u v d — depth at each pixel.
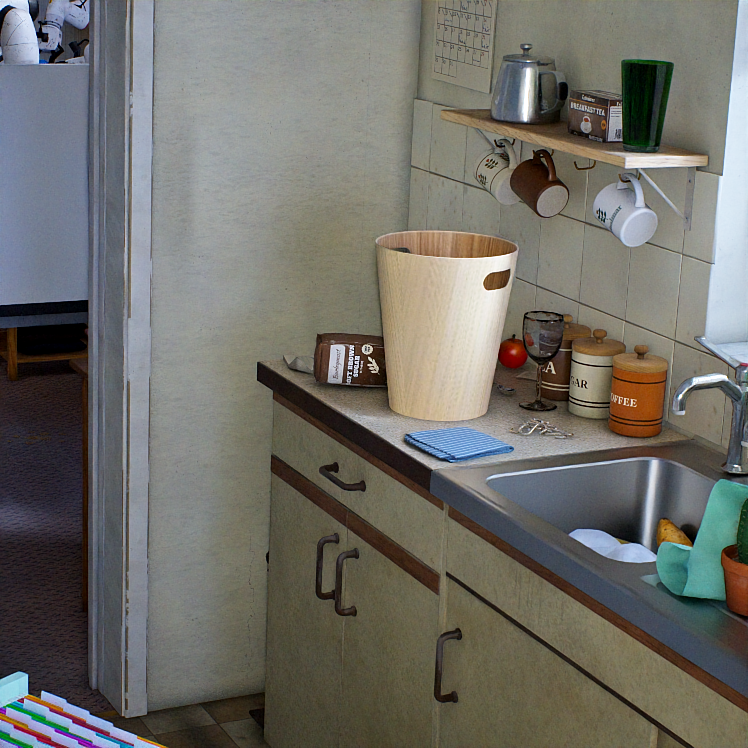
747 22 2.960
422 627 3.035
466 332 3.112
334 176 3.917
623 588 2.432
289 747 3.599
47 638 4.414
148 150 3.694
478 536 2.837
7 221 4.573
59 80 4.539
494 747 2.855
